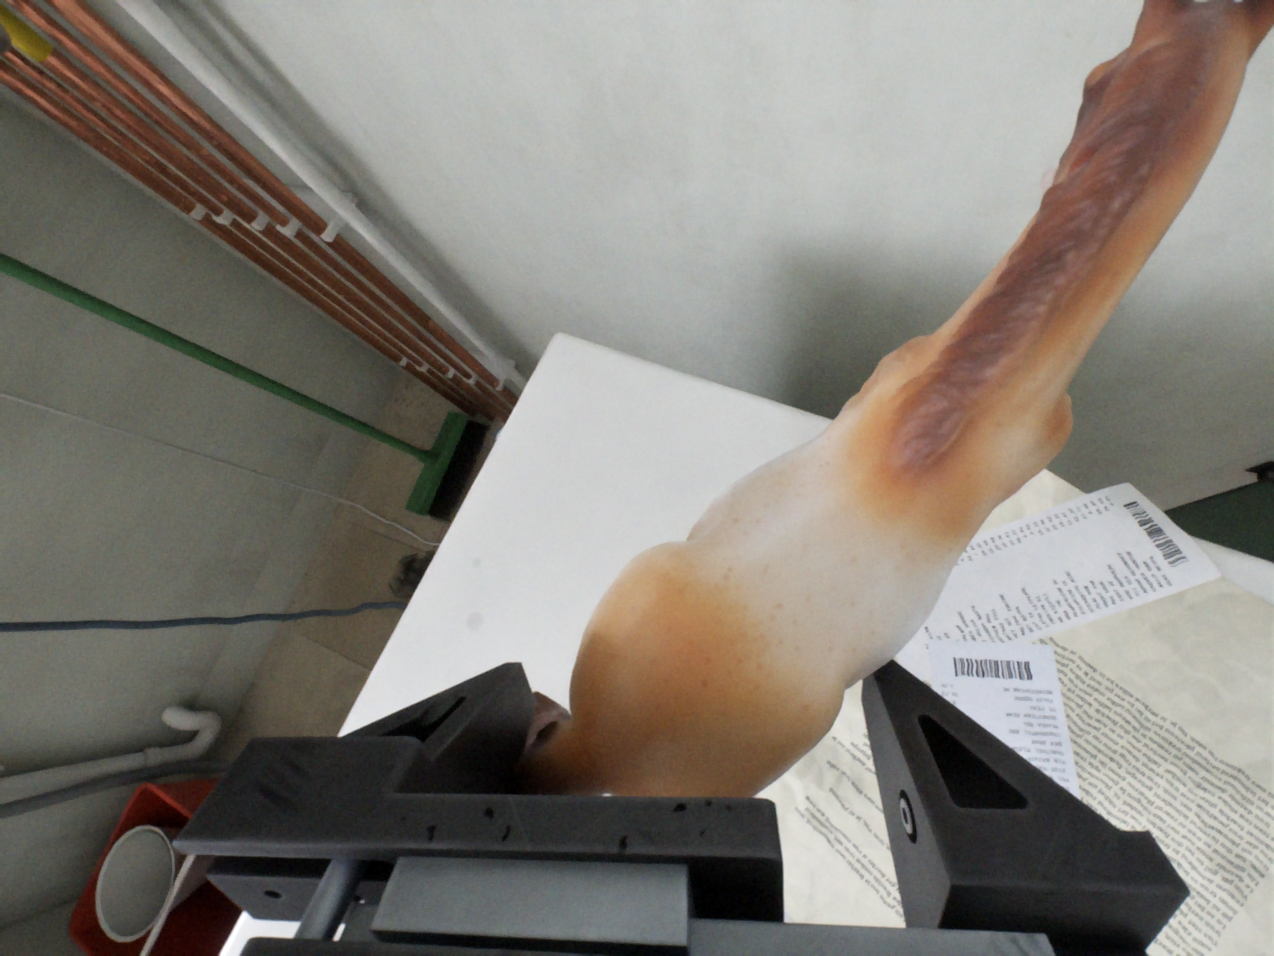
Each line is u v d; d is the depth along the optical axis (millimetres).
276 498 1302
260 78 534
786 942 64
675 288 637
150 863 1074
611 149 463
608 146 461
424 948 62
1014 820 86
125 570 1048
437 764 91
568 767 107
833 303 560
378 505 1440
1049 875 79
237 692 1340
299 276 854
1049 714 272
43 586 939
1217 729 255
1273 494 615
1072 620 282
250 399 1184
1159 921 80
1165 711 262
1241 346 431
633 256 604
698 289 622
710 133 413
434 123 509
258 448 1229
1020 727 273
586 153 478
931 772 94
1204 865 242
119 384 964
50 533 929
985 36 292
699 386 378
